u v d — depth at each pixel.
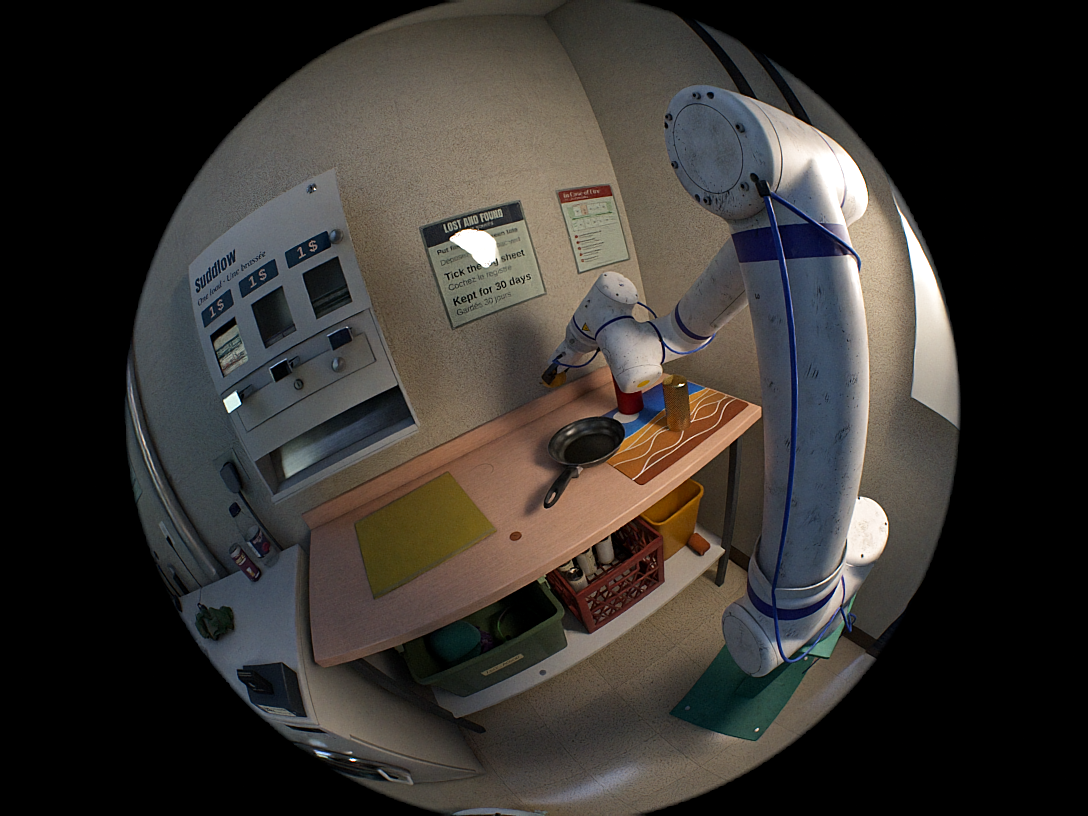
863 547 0.329
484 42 0.646
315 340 0.654
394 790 0.471
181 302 0.516
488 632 1.126
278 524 0.874
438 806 0.424
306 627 0.592
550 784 0.631
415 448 1.044
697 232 0.913
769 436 0.299
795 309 0.218
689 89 0.166
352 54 0.434
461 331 1.008
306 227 0.557
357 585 0.689
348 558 0.779
